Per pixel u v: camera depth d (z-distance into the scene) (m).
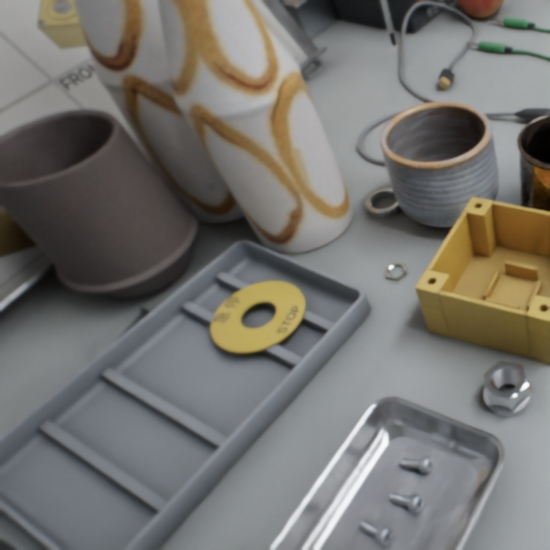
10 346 0.389
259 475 0.322
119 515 0.307
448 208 0.418
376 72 0.616
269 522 0.304
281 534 0.279
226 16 0.324
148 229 0.383
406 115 0.435
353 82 0.603
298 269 0.407
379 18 0.674
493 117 0.550
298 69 0.376
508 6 0.712
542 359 0.362
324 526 0.298
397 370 0.365
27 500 0.314
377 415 0.327
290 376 0.342
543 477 0.315
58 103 0.442
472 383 0.356
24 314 0.407
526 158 0.386
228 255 0.415
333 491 0.305
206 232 0.457
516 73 0.603
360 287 0.412
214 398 0.352
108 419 0.346
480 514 0.296
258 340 0.369
